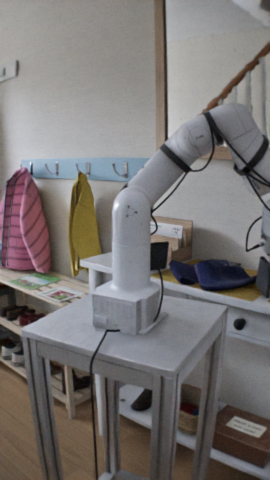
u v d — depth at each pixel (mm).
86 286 1858
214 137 770
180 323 864
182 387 1512
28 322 1935
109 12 1572
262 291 1071
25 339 831
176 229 1430
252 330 1065
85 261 1440
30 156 2112
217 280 1150
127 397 1606
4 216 2060
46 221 2098
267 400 1366
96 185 1799
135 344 768
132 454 1505
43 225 2002
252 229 1321
